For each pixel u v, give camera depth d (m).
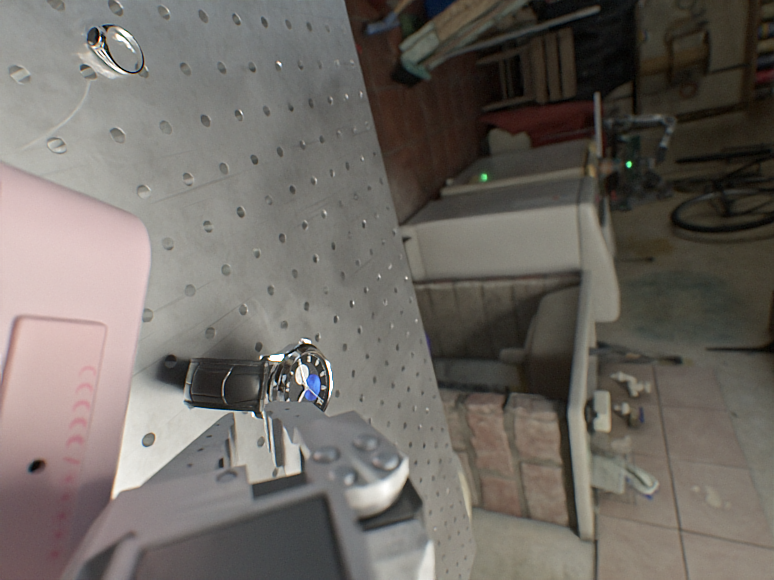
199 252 0.215
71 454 0.094
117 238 0.107
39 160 0.156
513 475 1.241
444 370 2.133
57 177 0.161
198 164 0.216
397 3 2.048
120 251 0.107
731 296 2.126
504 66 4.484
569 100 3.645
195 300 0.212
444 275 2.109
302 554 0.050
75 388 0.095
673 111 4.054
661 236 2.998
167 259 0.199
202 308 0.215
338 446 0.098
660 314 2.130
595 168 2.294
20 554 0.085
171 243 0.203
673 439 1.428
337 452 0.094
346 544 0.051
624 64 3.506
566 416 1.083
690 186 3.632
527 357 1.517
